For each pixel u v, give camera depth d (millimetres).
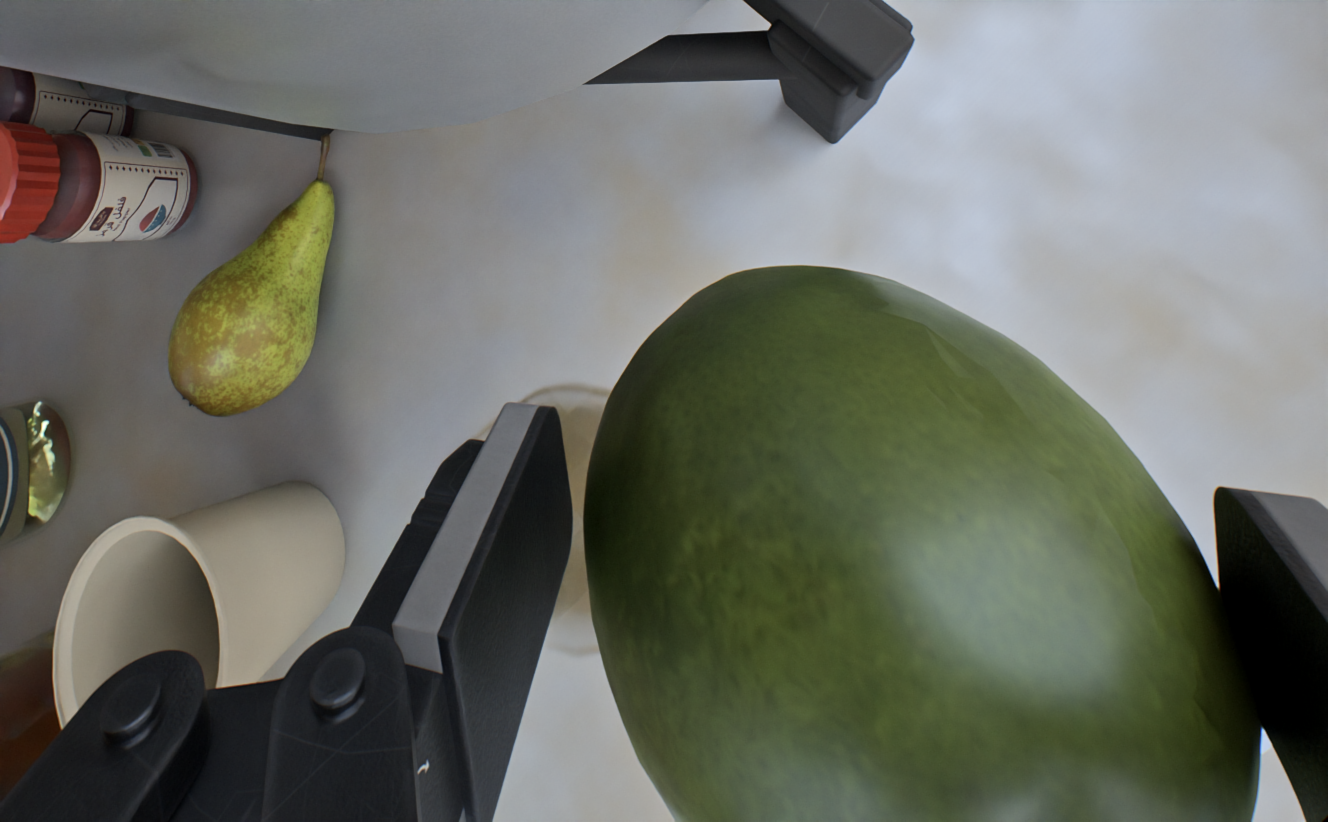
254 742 70
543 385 297
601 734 260
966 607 69
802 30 175
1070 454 79
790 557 75
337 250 348
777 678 72
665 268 291
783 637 73
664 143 303
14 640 361
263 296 306
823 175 278
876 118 276
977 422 80
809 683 71
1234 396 222
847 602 71
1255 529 74
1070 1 262
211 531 262
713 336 99
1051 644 67
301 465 328
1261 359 222
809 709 70
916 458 77
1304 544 71
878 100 277
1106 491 77
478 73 151
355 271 342
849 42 167
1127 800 64
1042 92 259
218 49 110
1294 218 227
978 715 66
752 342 94
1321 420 215
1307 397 217
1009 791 65
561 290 304
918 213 263
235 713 73
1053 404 85
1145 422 228
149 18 96
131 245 396
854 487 76
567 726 265
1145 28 252
